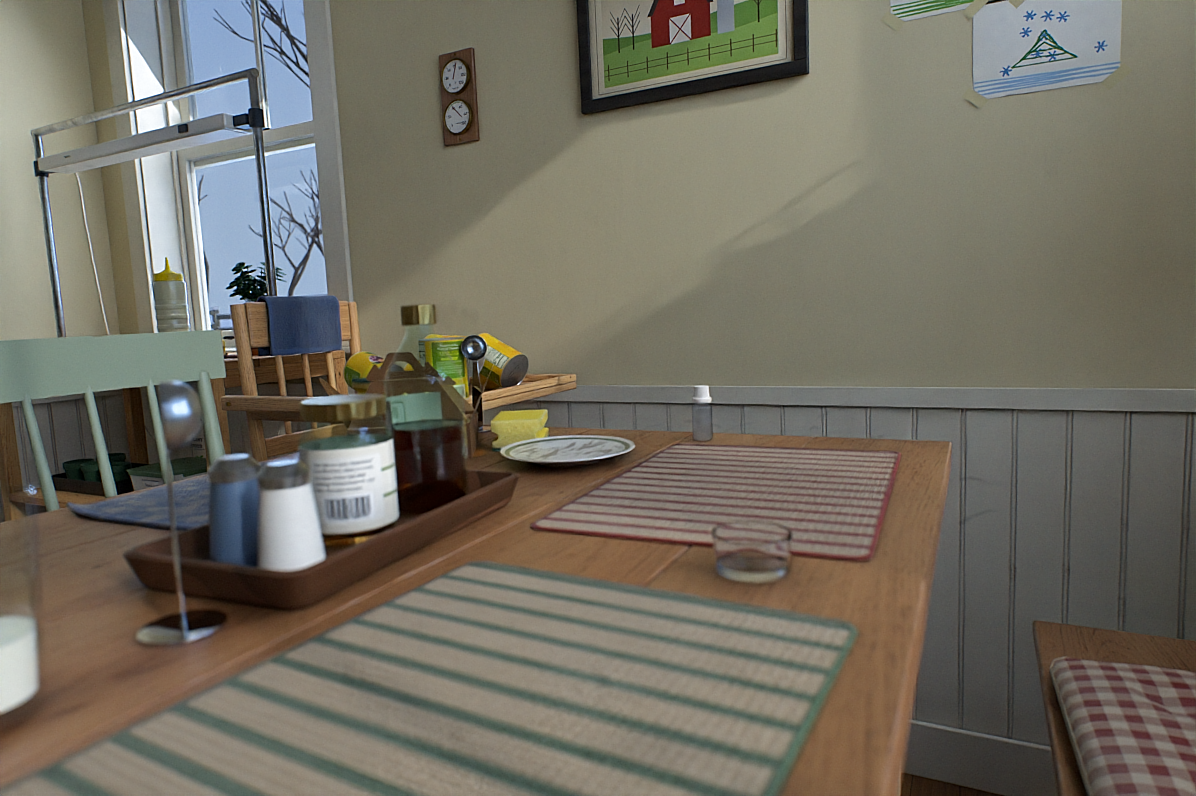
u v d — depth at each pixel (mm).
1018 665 1365
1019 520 1336
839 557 536
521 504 732
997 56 1267
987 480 1352
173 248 2438
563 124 1658
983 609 1381
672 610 455
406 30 1822
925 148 1335
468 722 340
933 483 740
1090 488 1281
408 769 307
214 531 551
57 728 356
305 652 421
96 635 463
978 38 1277
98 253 2441
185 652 433
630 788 288
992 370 1328
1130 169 1204
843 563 529
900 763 337
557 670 386
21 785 309
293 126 2186
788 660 385
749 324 1519
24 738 349
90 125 2415
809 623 428
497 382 1426
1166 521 1237
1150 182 1194
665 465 870
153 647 442
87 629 473
